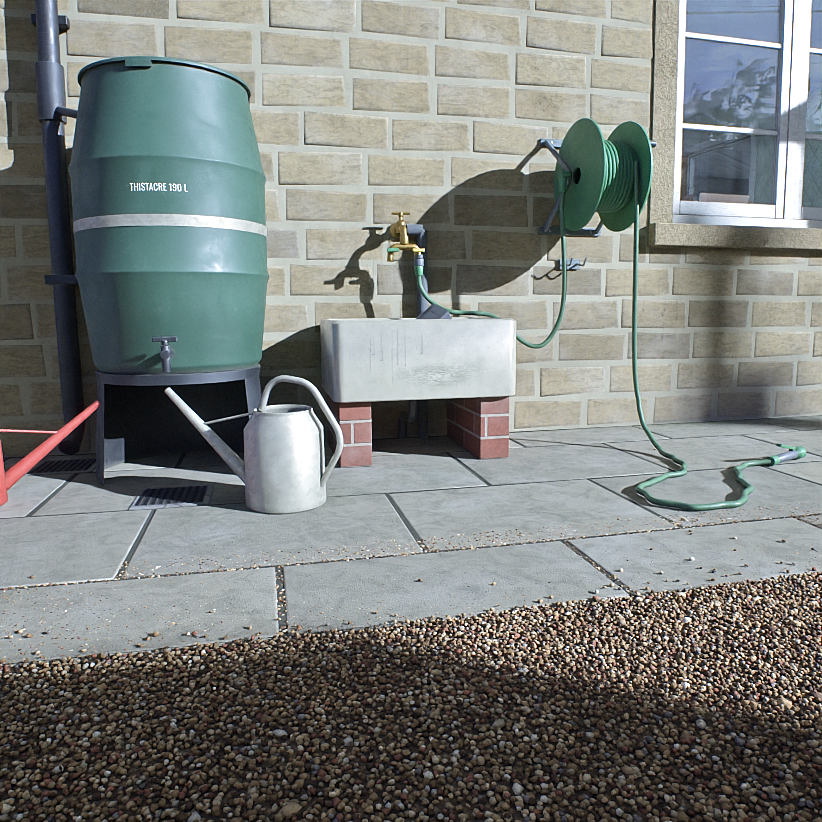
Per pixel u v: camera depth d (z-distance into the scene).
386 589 1.173
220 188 1.772
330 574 1.242
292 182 2.346
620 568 1.255
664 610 1.084
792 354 2.926
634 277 2.279
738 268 2.804
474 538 1.436
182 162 1.703
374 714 0.807
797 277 2.878
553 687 0.864
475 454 2.224
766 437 2.510
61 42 2.122
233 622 1.050
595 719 0.792
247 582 1.206
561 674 0.892
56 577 1.228
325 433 2.501
